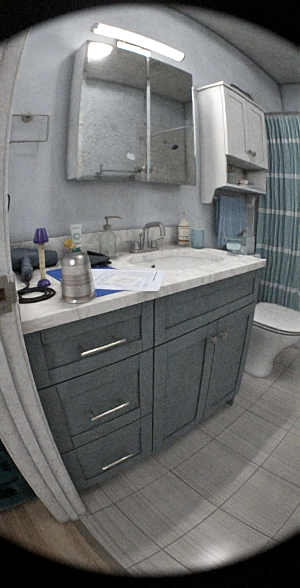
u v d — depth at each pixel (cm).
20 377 47.9
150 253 121.2
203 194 152.3
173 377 91.6
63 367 61.4
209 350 100.9
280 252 189.7
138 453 91.8
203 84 132.6
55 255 96.9
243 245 171.4
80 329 62.2
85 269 59.9
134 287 70.9
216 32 122.8
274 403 135.7
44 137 89.0
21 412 48.1
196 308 89.7
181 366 92.9
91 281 62.0
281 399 138.0
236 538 56.9
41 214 98.8
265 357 156.6
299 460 89.7
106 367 70.1
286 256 186.4
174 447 112.1
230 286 100.6
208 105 129.0
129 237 126.8
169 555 53.4
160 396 88.7
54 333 57.9
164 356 84.2
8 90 31.1
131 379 78.3
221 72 139.7
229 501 76.9
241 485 84.4
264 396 143.5
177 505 78.3
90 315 60.4
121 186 119.0
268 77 182.4
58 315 55.2
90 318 63.3
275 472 87.0
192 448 110.6
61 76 81.7
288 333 135.2
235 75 150.0
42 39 66.3
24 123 81.2
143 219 132.0
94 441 74.0
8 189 86.8
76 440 69.2
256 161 151.3
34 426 52.0
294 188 165.7
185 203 147.7
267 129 166.4
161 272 86.4
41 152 90.5
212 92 123.1
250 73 161.9
